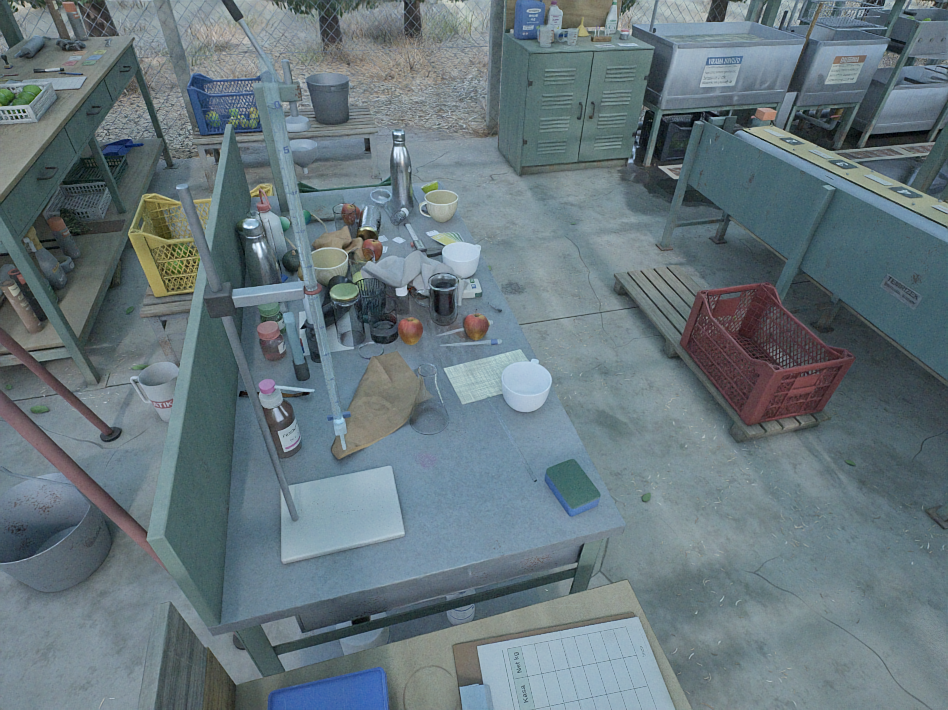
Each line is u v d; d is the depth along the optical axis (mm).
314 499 985
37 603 1678
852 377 2566
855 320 2907
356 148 4519
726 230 3458
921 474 2149
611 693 860
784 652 1633
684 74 3980
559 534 962
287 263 1536
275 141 549
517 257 3292
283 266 1586
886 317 2108
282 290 655
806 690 1557
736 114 4882
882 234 2072
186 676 668
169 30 3778
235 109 3641
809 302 3022
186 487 776
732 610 1723
